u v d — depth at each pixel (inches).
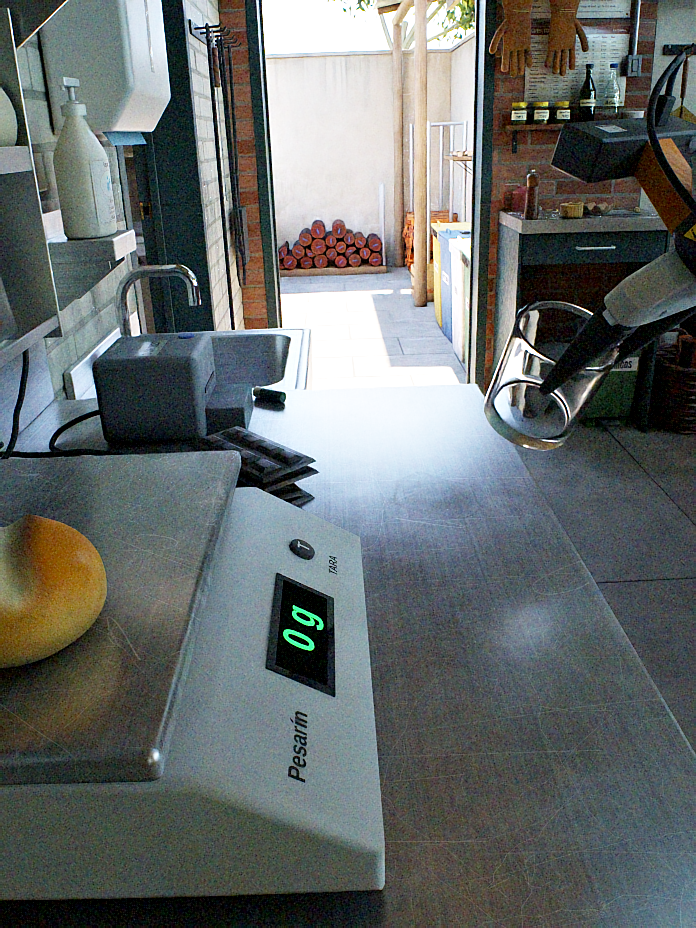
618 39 116.48
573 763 16.07
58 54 41.33
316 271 276.79
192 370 32.66
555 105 118.58
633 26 115.93
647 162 17.67
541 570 23.21
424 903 13.20
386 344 185.00
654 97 16.25
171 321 98.88
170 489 19.34
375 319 209.99
